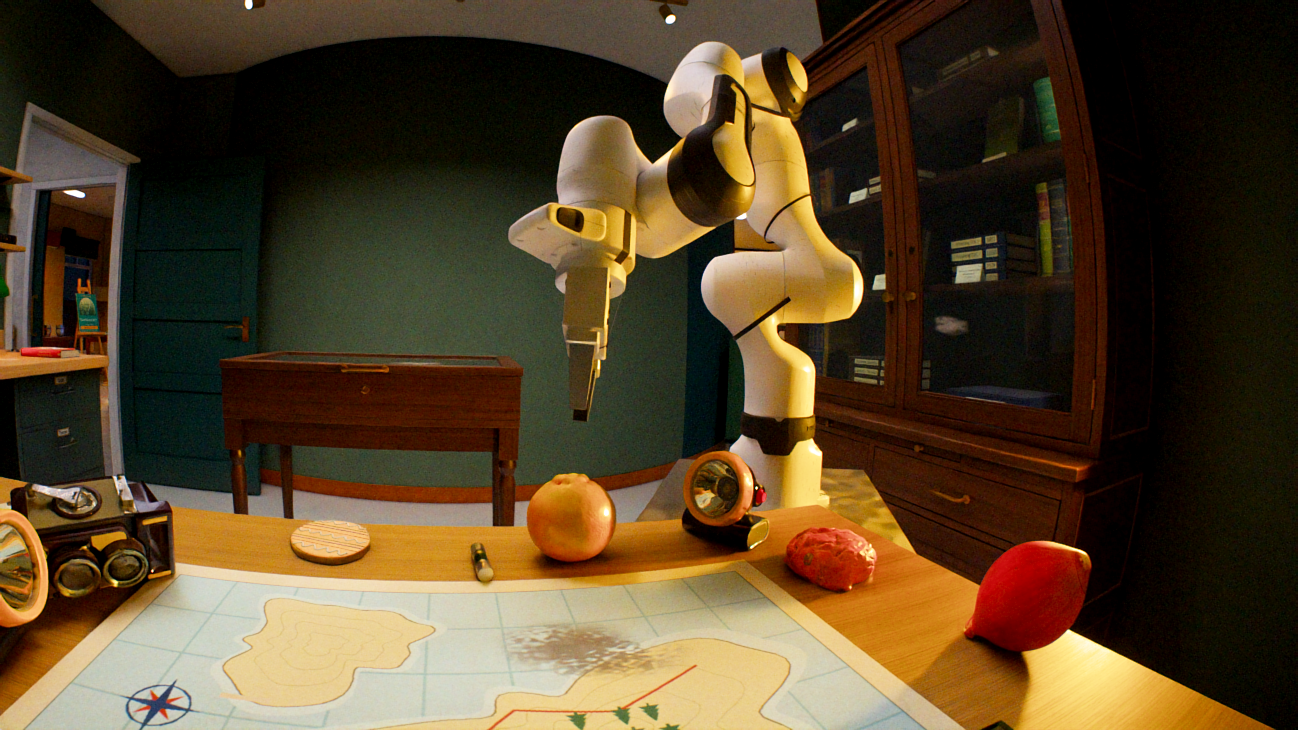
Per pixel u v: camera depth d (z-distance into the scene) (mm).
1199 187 577
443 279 3119
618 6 2727
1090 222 707
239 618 311
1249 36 369
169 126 3371
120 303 2922
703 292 807
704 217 515
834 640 282
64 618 261
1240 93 428
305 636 303
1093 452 683
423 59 3124
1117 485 683
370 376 1509
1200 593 489
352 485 3100
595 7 2755
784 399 723
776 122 781
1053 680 178
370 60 3134
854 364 1554
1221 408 526
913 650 252
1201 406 580
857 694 224
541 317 3223
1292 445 338
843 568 354
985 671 210
